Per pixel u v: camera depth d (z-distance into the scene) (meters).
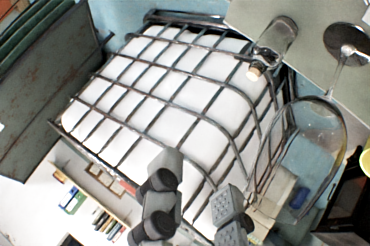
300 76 1.800
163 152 0.147
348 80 0.358
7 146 2.438
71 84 2.908
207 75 1.546
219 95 1.433
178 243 3.110
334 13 0.292
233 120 1.398
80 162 3.312
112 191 3.227
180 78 1.608
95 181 3.257
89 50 2.816
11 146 2.496
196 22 1.839
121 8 2.493
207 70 1.570
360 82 0.344
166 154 0.145
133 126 1.516
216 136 1.351
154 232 0.104
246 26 0.410
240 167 1.555
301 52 0.380
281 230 3.249
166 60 1.754
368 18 0.248
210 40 1.723
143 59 1.790
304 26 0.340
